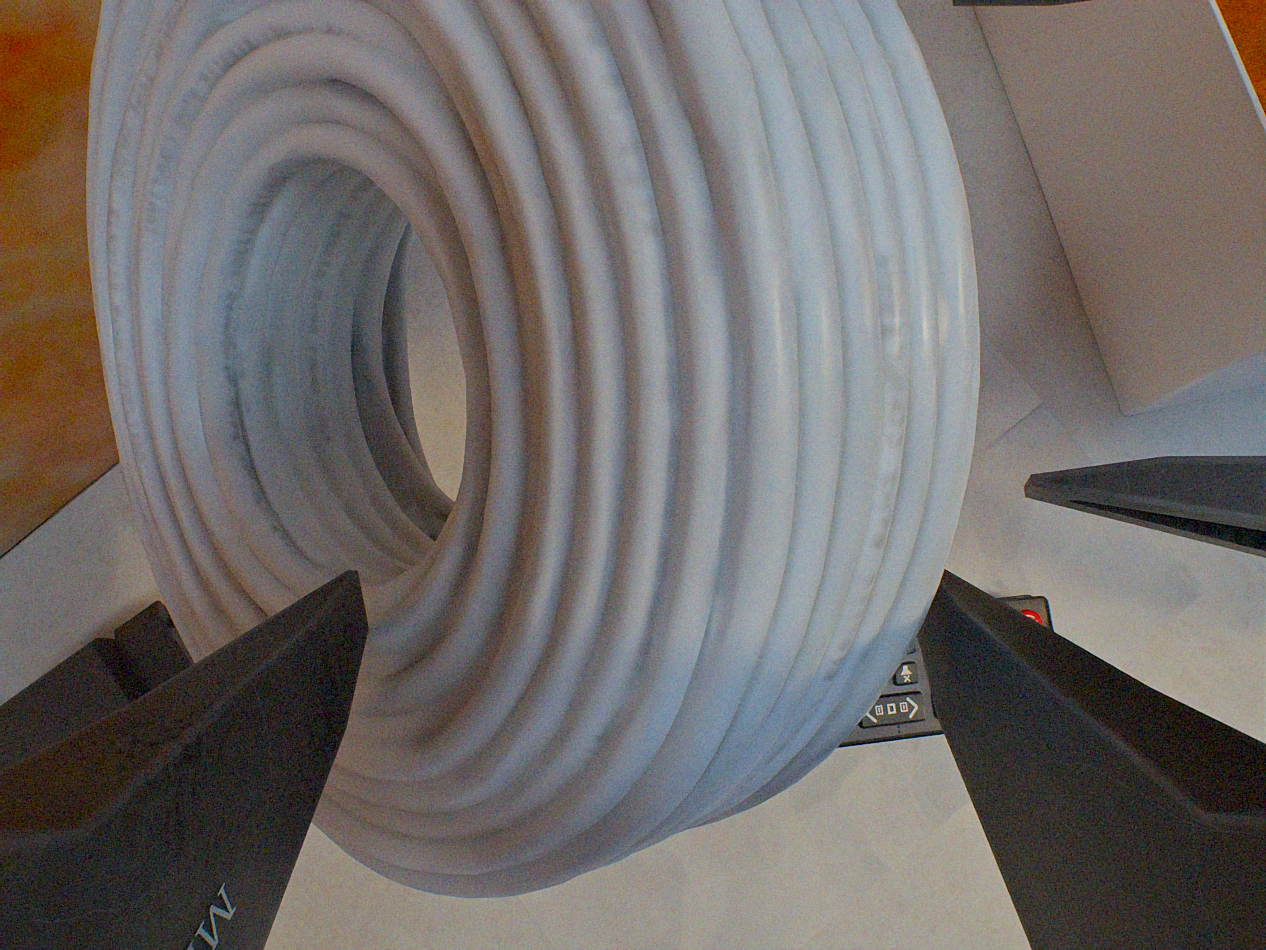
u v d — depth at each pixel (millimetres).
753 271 80
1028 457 378
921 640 125
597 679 98
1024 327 390
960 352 97
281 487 158
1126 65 331
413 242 382
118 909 75
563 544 96
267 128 130
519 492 102
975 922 339
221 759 89
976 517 371
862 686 113
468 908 331
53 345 279
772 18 84
